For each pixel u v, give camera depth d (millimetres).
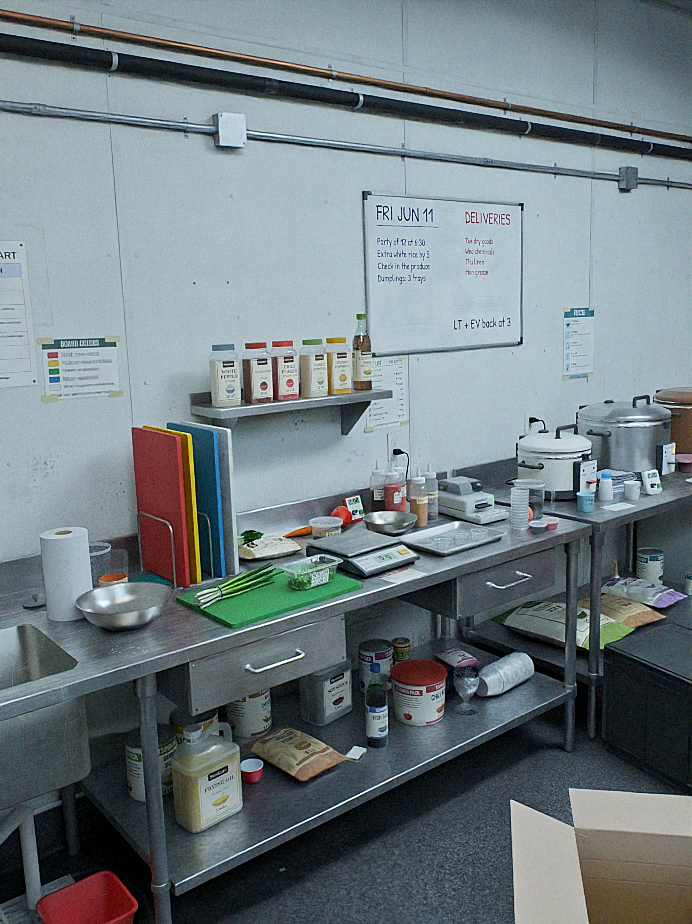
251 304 2950
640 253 4371
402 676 2959
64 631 2194
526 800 2924
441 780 3063
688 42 4411
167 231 2721
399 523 3085
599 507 3318
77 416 2609
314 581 2420
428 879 2538
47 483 2576
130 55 2530
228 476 2529
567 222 3972
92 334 2607
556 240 3938
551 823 2236
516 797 2943
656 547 4478
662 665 2983
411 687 2906
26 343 2484
